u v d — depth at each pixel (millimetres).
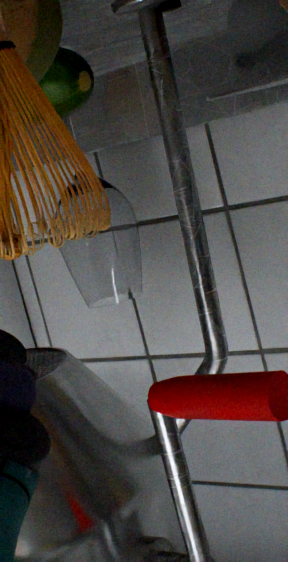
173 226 997
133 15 619
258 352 973
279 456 990
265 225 924
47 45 344
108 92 979
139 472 544
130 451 553
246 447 1015
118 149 1016
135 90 956
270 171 904
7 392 168
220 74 887
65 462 522
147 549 513
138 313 1065
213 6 681
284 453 987
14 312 1167
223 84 888
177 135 552
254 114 899
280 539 1020
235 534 1060
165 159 980
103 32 668
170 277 1018
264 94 863
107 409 569
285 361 953
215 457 1048
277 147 892
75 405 552
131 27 681
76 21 579
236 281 964
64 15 543
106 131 995
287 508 1002
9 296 1164
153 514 537
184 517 491
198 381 460
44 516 501
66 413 544
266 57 642
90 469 526
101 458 535
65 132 259
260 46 644
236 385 442
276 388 434
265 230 925
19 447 164
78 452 530
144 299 1051
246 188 927
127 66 954
